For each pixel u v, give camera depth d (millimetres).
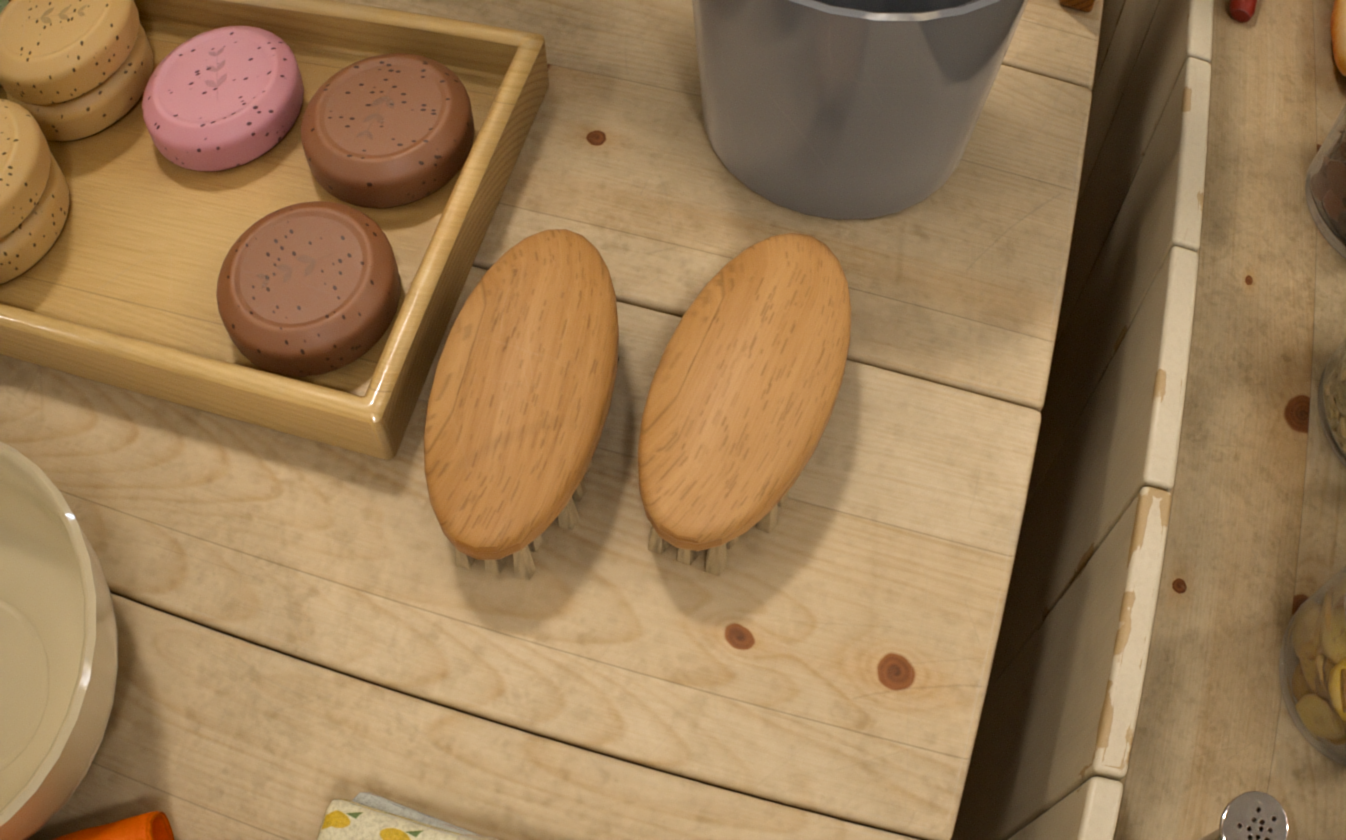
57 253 467
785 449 401
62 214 465
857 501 436
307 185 479
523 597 421
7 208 430
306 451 442
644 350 459
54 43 455
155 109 468
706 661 412
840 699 407
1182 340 440
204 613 416
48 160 449
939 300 469
